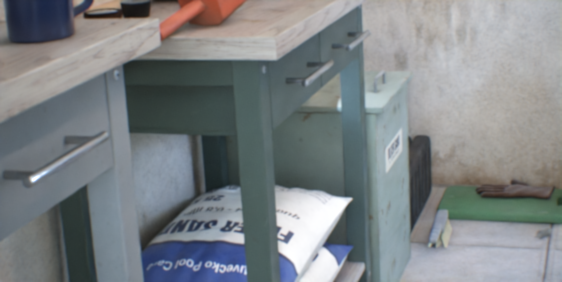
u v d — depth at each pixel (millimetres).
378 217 2440
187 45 1610
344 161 2325
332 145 2425
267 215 1683
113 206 1288
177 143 2360
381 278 2491
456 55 3316
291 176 2477
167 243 1967
